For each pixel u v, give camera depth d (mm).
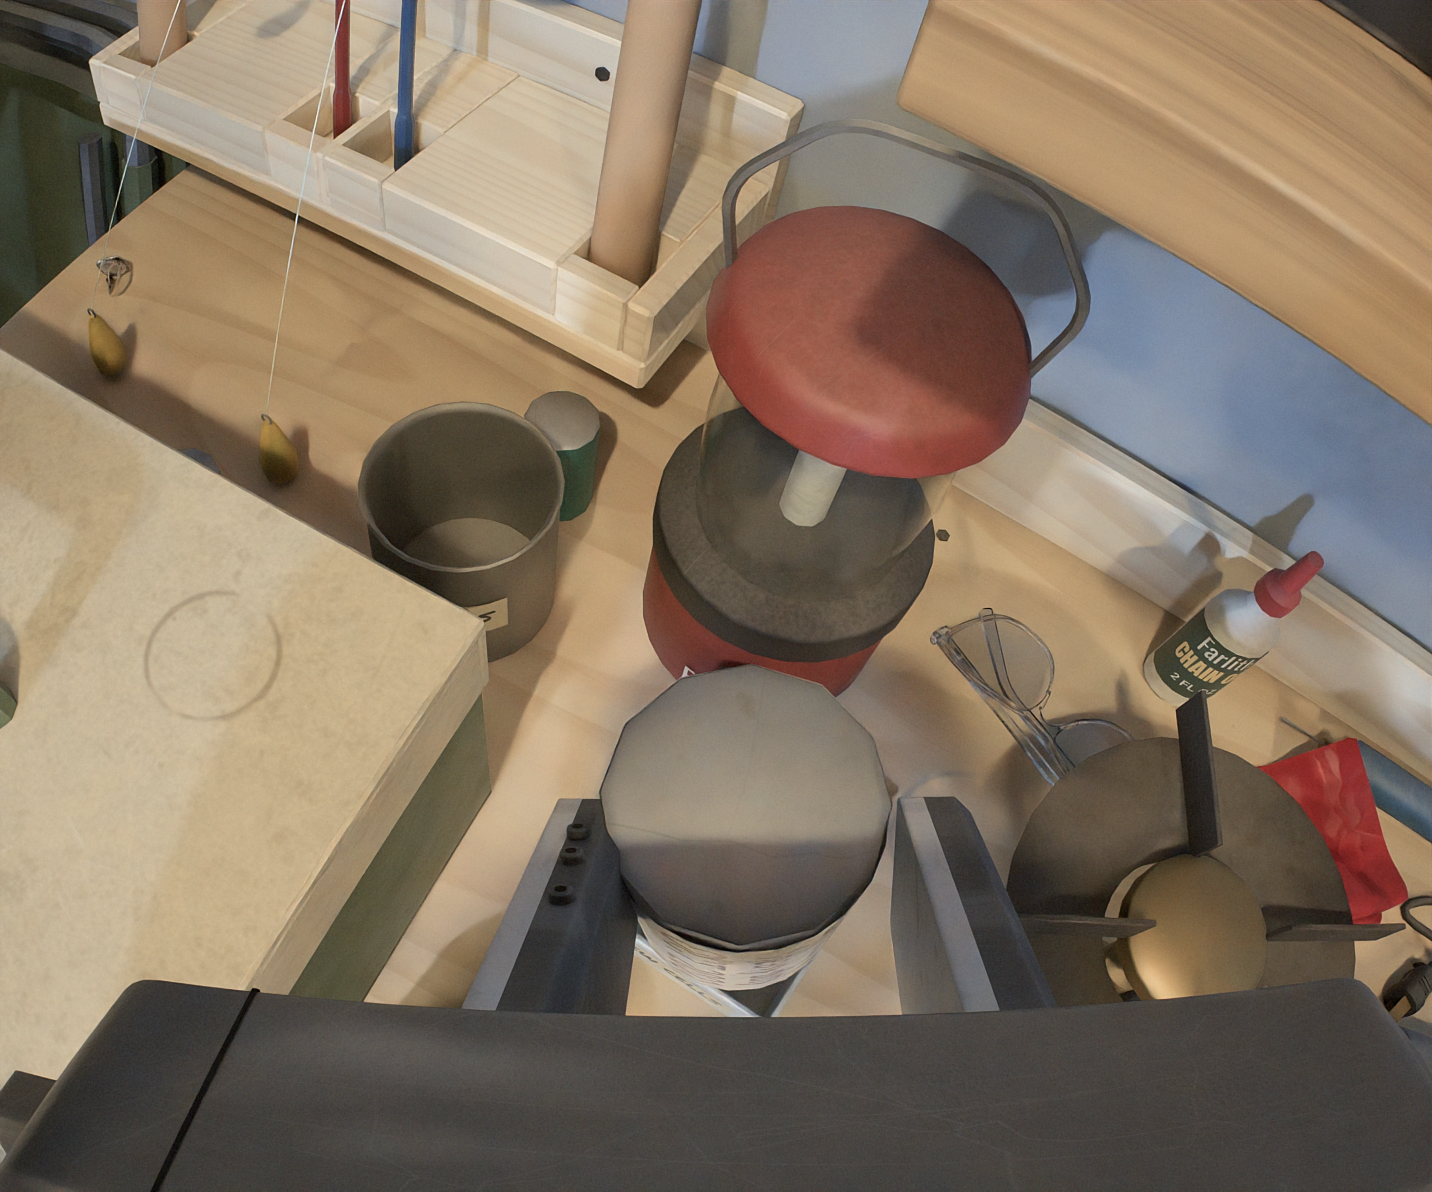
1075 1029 65
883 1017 67
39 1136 53
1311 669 525
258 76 465
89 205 625
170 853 264
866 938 448
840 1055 64
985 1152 56
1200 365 451
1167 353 456
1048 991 89
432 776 346
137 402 512
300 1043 65
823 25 413
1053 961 354
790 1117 59
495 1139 58
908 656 515
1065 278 455
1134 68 112
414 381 544
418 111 465
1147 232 122
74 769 268
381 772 286
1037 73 113
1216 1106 57
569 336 461
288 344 543
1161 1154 54
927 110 124
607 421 551
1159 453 503
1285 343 417
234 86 460
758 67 446
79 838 260
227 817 271
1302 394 431
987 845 476
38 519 301
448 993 409
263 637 297
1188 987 344
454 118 466
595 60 463
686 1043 66
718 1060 64
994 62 114
